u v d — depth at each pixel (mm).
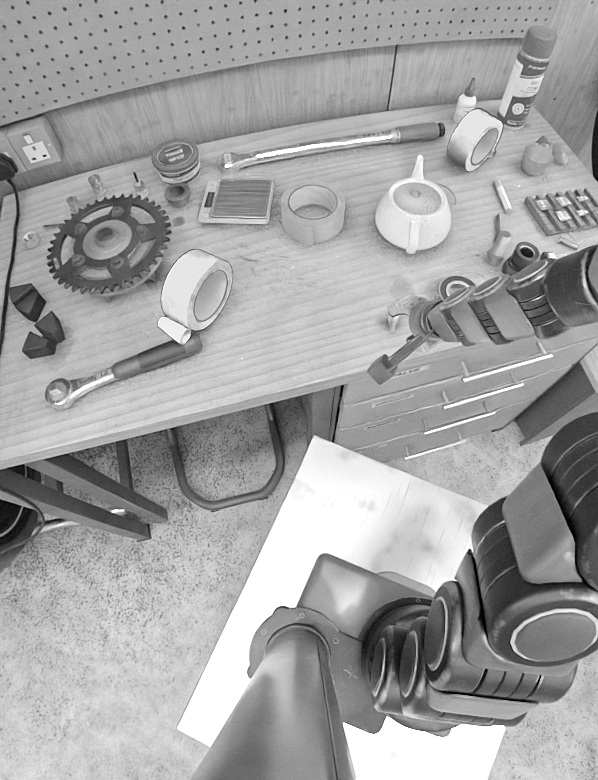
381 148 893
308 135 915
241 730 122
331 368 684
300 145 860
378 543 610
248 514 1446
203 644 1280
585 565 158
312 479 651
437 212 703
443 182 848
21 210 853
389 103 947
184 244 793
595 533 153
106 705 1201
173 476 1503
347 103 925
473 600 206
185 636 1290
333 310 727
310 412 888
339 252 776
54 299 753
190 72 762
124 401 669
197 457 1529
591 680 1187
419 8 740
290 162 878
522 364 777
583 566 159
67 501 923
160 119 849
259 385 675
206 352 700
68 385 656
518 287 345
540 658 179
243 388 673
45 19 604
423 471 1490
